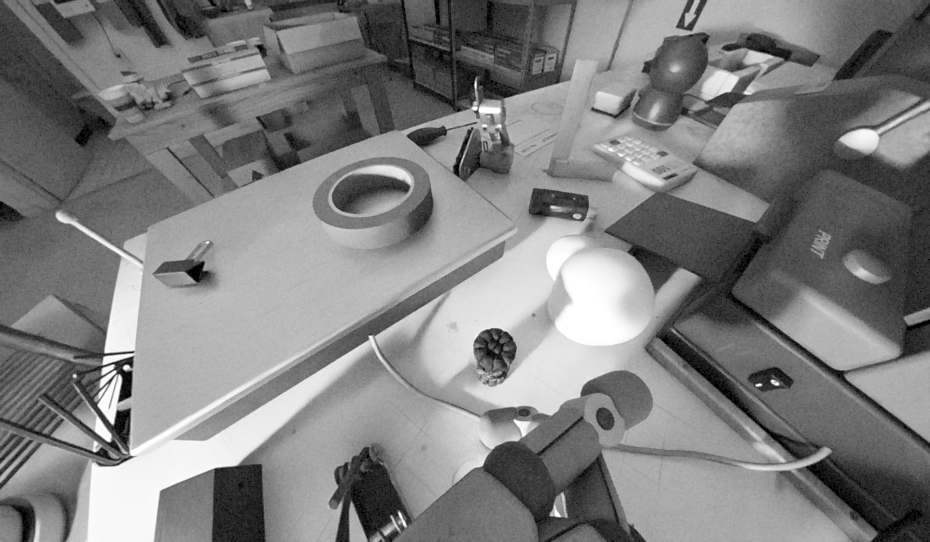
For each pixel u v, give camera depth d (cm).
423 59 308.6
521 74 174.7
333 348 19.6
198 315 18.3
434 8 261.6
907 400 10.2
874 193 17.2
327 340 17.6
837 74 71.2
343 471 15.7
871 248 13.7
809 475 15.1
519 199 34.7
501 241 23.6
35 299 129.7
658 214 26.3
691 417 18.9
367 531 14.7
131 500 15.6
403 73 344.1
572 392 20.4
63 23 133.0
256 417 19.3
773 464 14.9
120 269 28.5
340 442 18.4
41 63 231.2
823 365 12.9
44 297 130.6
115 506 15.3
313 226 23.9
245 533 13.8
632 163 37.3
